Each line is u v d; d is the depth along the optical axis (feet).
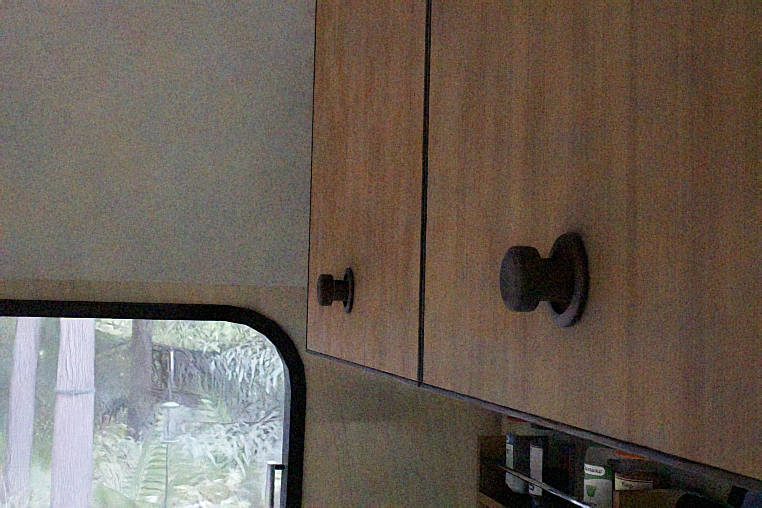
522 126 1.535
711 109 1.023
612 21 1.249
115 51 3.722
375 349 2.432
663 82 1.120
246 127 3.937
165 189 3.934
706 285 1.020
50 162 3.822
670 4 1.111
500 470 3.770
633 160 1.182
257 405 35.248
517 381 1.517
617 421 1.197
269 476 4.138
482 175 1.709
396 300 2.251
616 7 1.240
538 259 1.301
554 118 1.416
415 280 2.101
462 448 4.260
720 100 1.007
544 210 1.439
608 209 1.241
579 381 1.304
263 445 24.111
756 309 0.936
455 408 4.245
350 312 2.737
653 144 1.137
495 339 1.617
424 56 2.096
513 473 3.450
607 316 1.233
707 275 1.019
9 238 3.828
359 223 2.665
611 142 1.240
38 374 31.296
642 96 1.166
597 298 1.262
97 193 3.886
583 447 3.498
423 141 2.072
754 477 0.929
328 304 2.718
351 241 2.759
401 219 2.233
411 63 2.198
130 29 3.691
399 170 2.267
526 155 1.515
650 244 1.135
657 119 1.130
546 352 1.413
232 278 4.017
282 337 4.059
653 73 1.143
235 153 3.954
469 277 1.756
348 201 2.819
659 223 1.117
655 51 1.140
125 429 42.456
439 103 1.976
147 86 3.799
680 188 1.076
